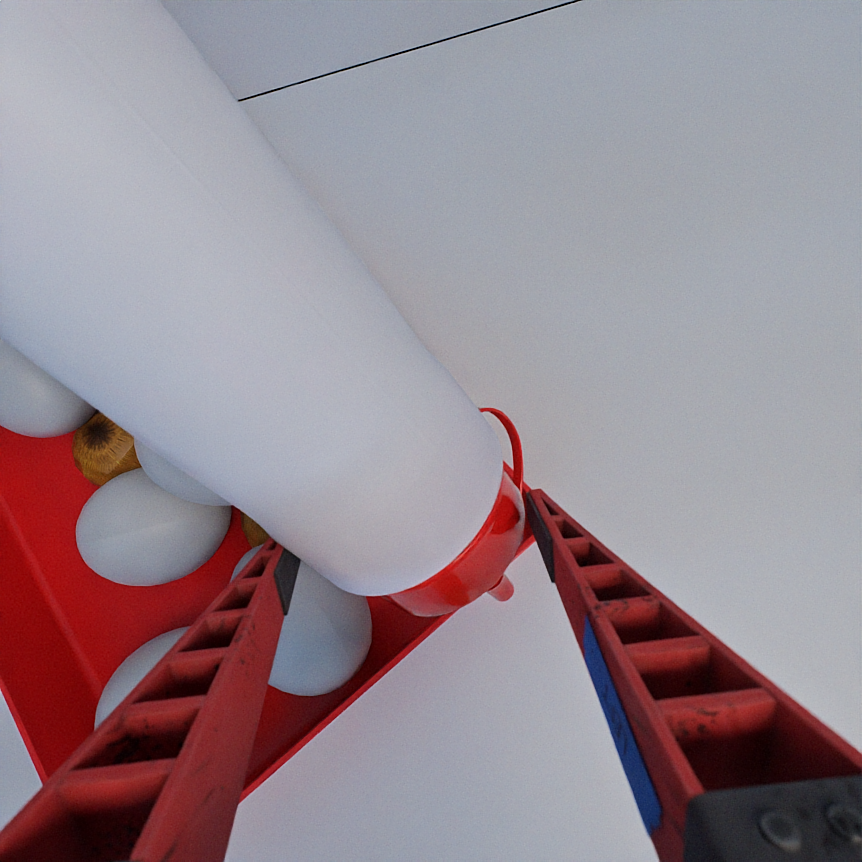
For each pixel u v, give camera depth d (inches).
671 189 14.65
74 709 11.50
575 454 12.70
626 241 14.33
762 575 11.32
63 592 13.18
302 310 4.55
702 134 15.09
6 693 10.60
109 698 10.01
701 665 4.18
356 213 15.88
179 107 3.86
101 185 3.60
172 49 3.93
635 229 14.41
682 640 4.18
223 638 5.33
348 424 5.02
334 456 5.09
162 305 4.02
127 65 3.61
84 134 3.49
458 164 15.94
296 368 4.61
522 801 10.63
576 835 10.33
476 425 6.31
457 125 16.43
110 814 3.74
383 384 5.19
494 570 6.80
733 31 16.11
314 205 4.97
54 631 12.58
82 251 3.71
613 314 13.71
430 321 14.37
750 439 12.25
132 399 4.47
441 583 6.56
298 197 4.71
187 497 10.61
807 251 13.52
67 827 3.70
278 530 5.82
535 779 10.72
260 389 4.54
